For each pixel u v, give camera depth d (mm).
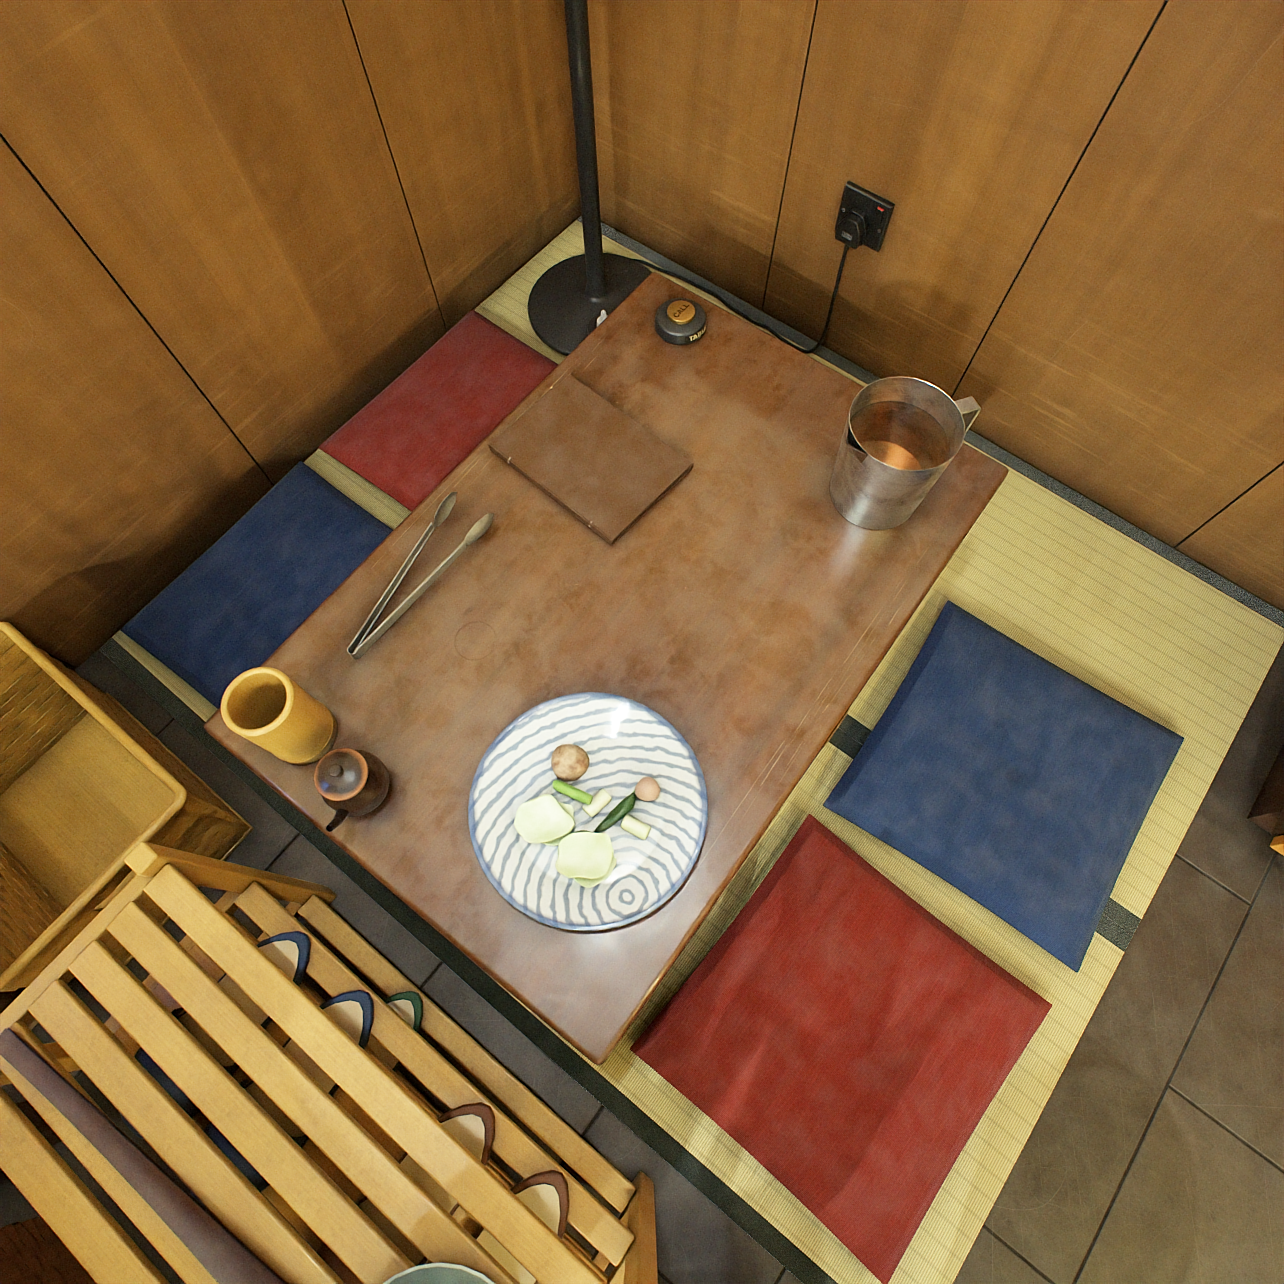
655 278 1171
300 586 1298
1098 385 1230
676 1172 1038
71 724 1254
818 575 987
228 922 730
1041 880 1120
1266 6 790
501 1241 637
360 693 933
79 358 1012
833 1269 994
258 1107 677
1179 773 1225
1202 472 1229
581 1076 1076
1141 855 1179
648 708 897
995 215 1129
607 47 1326
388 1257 634
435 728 917
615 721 900
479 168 1371
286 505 1357
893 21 1018
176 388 1150
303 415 1384
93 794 1220
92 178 903
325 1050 689
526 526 1015
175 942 727
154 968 715
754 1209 1018
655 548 1002
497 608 973
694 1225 1016
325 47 1029
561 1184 795
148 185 956
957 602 1335
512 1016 1105
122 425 1115
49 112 835
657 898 824
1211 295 1027
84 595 1233
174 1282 997
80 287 962
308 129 1077
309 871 1183
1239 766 1233
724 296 1589
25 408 994
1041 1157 1041
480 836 847
